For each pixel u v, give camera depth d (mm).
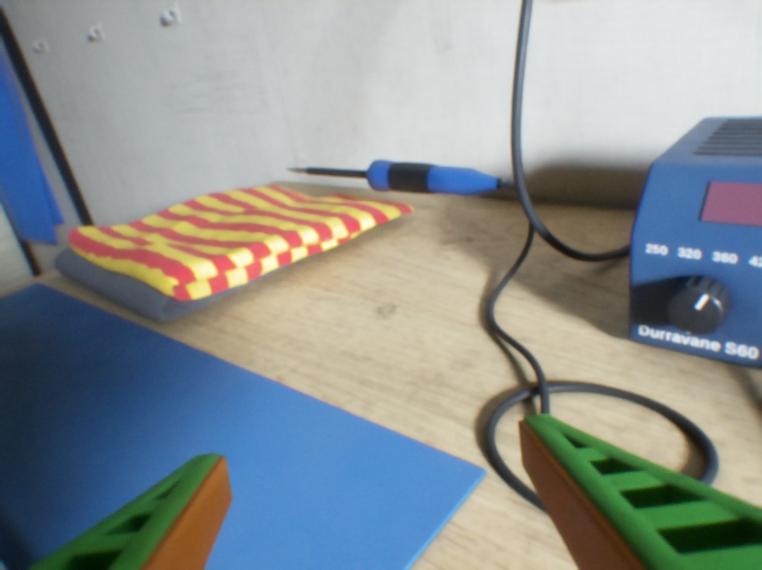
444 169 410
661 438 226
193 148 803
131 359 348
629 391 248
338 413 269
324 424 263
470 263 401
